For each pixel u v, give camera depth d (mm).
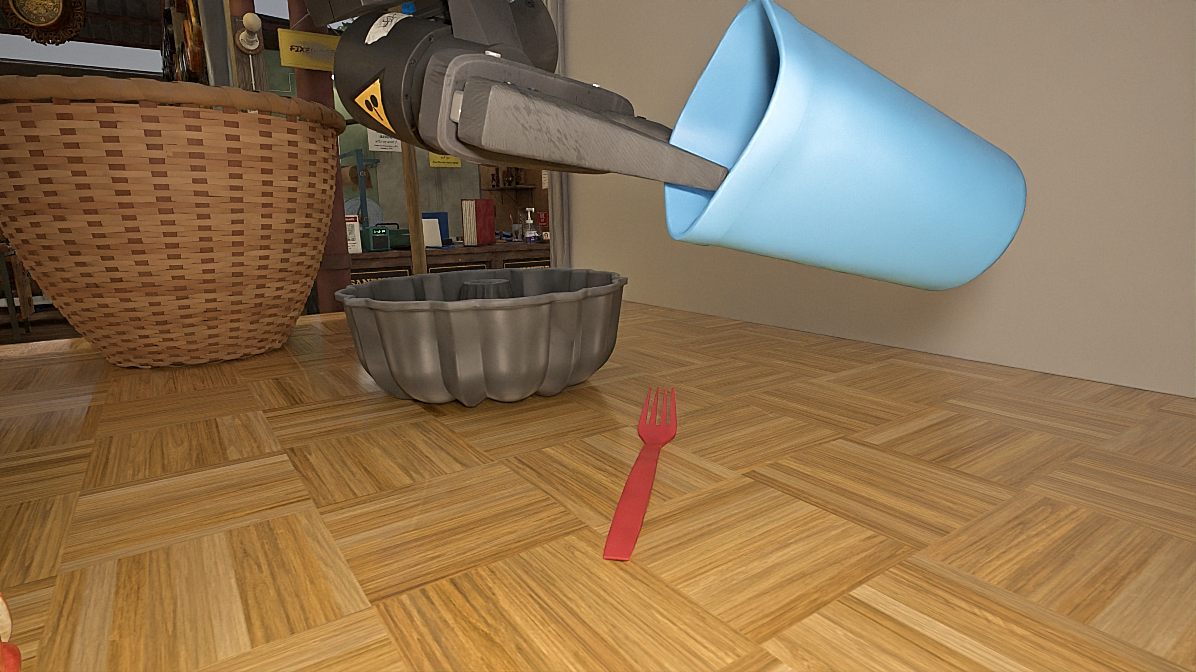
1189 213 508
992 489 360
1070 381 576
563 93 253
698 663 226
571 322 502
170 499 366
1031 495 352
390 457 423
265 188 654
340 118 743
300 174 689
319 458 424
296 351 763
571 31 1181
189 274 635
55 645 241
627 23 1046
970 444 428
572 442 445
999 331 635
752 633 241
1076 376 586
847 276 769
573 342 508
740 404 525
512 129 203
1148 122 521
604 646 236
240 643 241
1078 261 573
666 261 1040
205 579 284
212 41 1391
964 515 330
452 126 215
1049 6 567
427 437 460
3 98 544
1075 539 305
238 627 250
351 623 251
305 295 787
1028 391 548
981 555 292
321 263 1666
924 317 696
